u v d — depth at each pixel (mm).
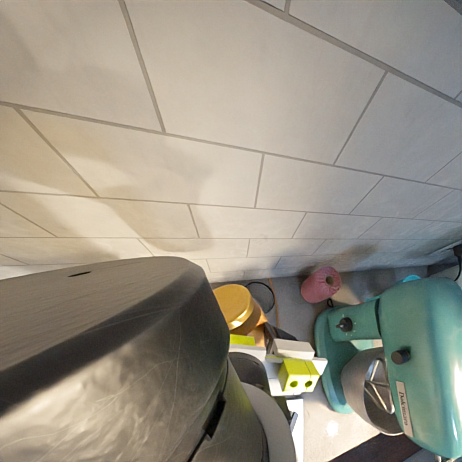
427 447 341
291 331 563
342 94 134
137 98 115
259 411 61
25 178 147
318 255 439
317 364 206
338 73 122
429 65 127
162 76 108
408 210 315
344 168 200
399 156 199
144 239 252
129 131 130
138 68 103
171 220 226
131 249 268
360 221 320
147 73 106
